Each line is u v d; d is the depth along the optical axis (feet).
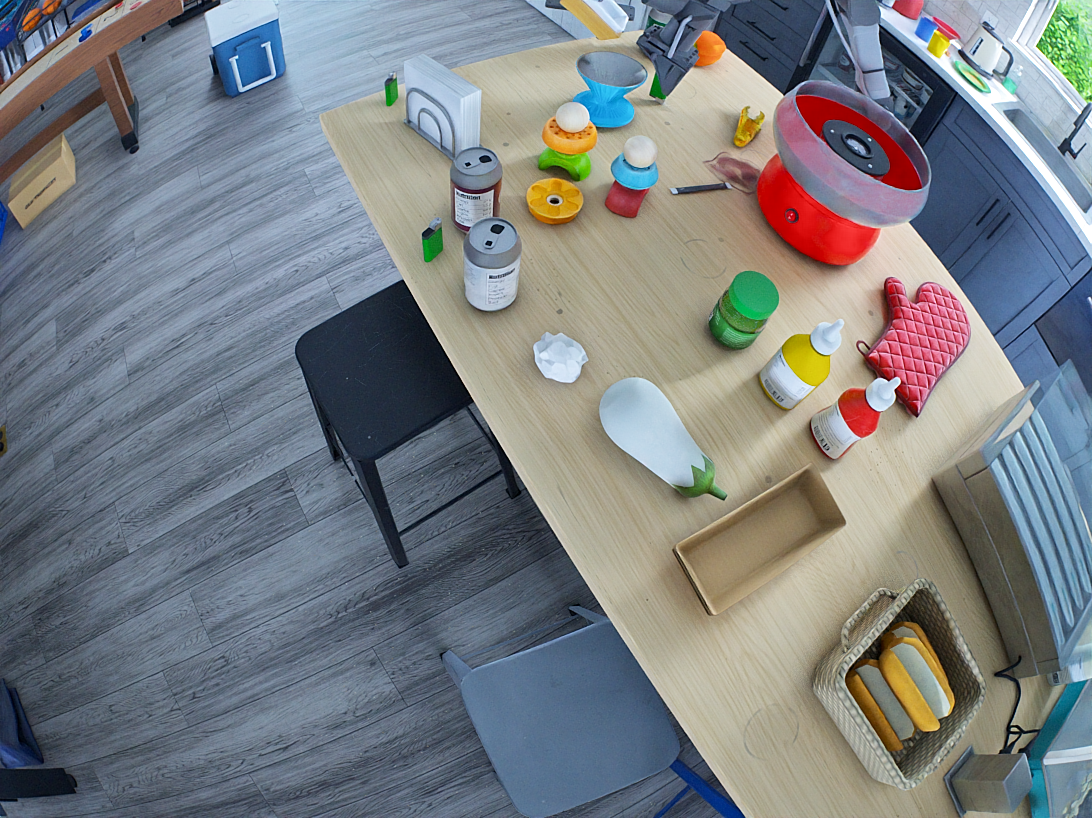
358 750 4.155
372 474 3.255
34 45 8.039
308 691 4.309
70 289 5.541
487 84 3.101
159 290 5.663
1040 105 4.605
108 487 4.710
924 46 4.642
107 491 4.691
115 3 4.753
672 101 3.209
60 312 5.397
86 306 5.474
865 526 2.262
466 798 4.093
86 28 4.157
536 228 2.674
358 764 4.099
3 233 5.810
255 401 5.294
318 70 7.420
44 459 4.662
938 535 2.276
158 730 3.830
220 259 5.896
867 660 1.929
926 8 5.383
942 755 1.613
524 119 2.988
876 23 2.339
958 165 5.175
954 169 5.263
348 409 3.134
